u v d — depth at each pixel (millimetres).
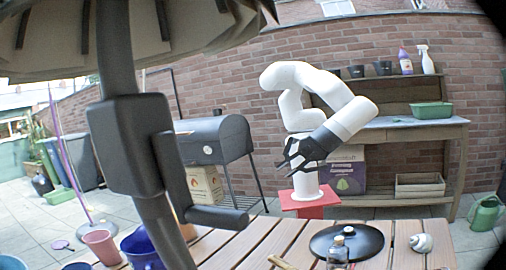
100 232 501
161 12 319
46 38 253
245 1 201
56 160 3353
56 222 2100
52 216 2275
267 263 450
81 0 279
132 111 206
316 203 911
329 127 575
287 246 508
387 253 391
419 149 1673
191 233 585
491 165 1342
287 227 600
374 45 1624
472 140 1413
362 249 407
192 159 1751
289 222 627
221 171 2614
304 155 612
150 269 335
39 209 2505
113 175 229
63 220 2163
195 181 1964
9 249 1356
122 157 212
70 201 2825
